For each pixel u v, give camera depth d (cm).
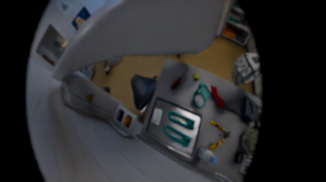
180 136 35.2
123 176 10.7
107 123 30.7
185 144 31.9
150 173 15.2
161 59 161.7
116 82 188.4
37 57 91.2
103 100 30.9
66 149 7.4
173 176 17.4
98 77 226.7
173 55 154.4
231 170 19.4
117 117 33.3
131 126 31.6
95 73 241.8
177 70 45.9
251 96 22.4
